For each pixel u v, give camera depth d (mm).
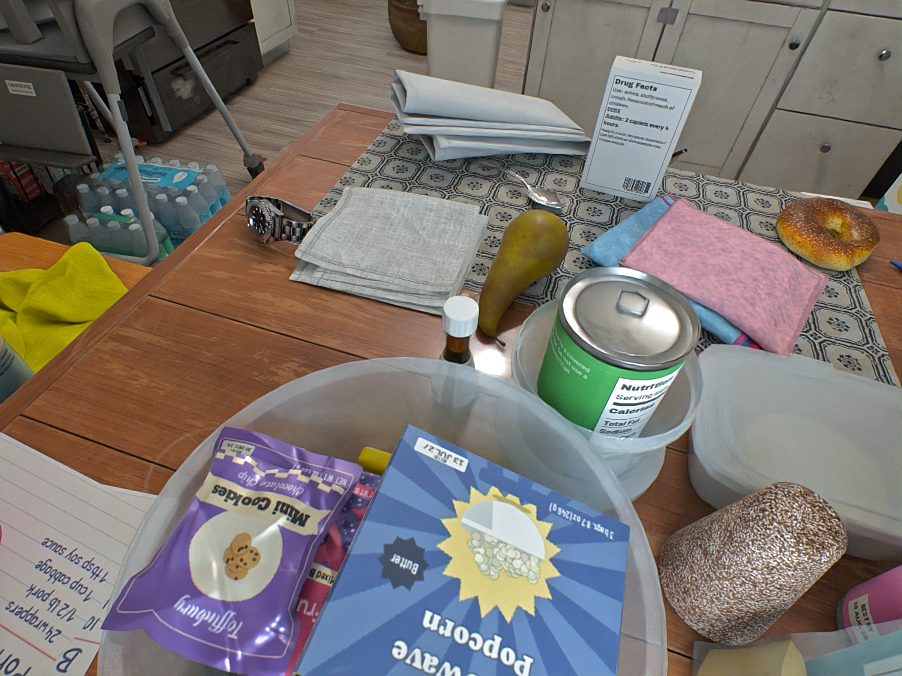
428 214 528
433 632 187
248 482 238
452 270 471
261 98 2495
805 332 454
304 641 223
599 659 197
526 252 435
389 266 474
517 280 431
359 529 202
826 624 295
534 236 437
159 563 211
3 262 741
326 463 256
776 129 1770
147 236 1408
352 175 593
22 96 1251
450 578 200
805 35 1566
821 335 453
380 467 308
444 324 326
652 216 534
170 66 2019
